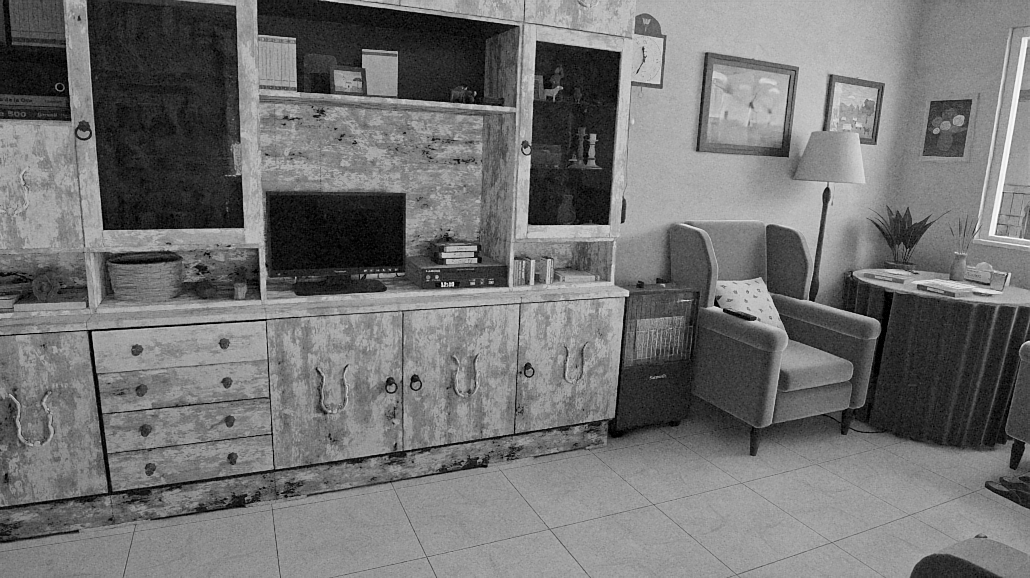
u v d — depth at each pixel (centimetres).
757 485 251.7
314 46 235.8
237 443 212.2
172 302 205.6
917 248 386.3
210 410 206.1
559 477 252.9
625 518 225.1
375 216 234.2
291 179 242.9
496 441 257.7
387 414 232.9
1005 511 234.8
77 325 183.6
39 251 184.0
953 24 356.0
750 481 254.9
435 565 194.4
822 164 326.0
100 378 190.1
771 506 236.0
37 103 183.3
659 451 279.3
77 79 177.2
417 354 232.7
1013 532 220.3
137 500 204.1
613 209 263.5
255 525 210.1
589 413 271.9
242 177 202.0
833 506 237.0
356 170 252.5
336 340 218.9
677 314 289.5
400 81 252.0
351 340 221.2
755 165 341.6
